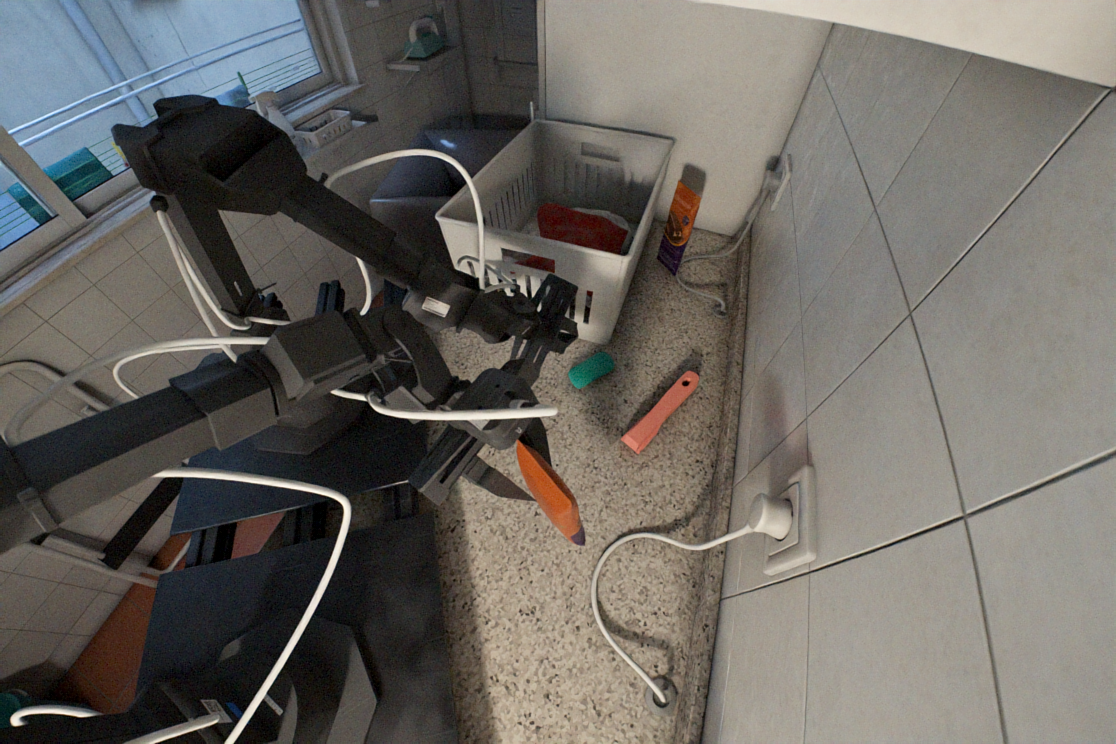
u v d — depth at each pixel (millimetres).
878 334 289
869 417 273
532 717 417
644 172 904
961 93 243
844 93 490
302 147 1417
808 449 352
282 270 1540
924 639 169
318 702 349
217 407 190
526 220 997
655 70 773
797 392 414
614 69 798
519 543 535
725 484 538
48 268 845
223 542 508
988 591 146
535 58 2071
